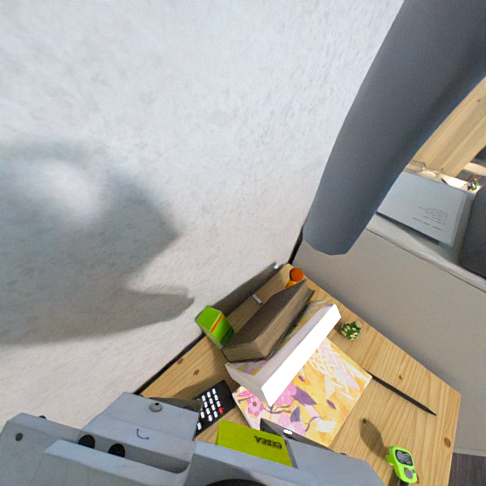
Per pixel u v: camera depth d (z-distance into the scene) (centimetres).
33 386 18.5
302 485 6.2
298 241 57.9
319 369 33.2
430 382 39.3
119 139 12.1
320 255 51.1
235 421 33.3
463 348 36.3
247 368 28.7
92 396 26.8
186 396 35.1
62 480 6.1
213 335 34.0
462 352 36.8
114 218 14.7
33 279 13.2
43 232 12.1
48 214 11.7
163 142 14.1
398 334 45.1
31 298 13.8
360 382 31.3
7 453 7.8
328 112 27.8
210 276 31.1
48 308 15.1
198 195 19.4
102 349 22.6
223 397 34.1
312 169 35.2
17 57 8.0
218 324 34.5
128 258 17.8
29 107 9.0
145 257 19.1
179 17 10.8
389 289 41.5
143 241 17.9
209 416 32.0
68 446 6.6
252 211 28.7
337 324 46.3
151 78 11.5
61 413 24.1
